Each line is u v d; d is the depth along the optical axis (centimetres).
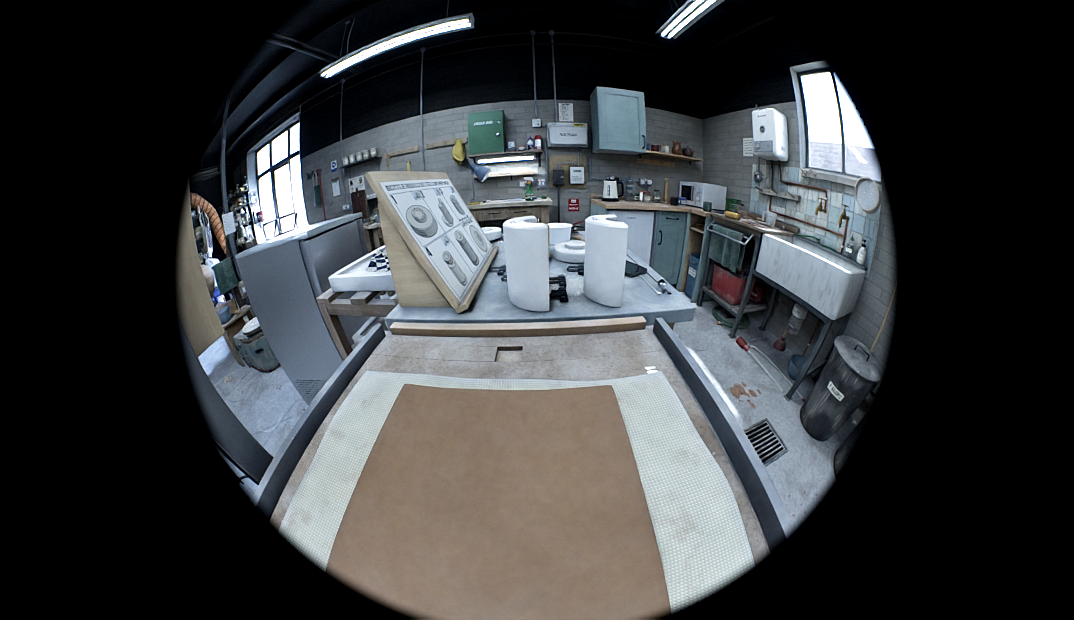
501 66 195.3
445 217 61.1
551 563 9.2
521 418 23.1
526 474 17.0
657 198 229.0
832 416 43.5
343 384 26.8
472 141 216.6
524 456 18.8
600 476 16.3
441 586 6.3
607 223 43.5
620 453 18.3
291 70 108.3
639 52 179.8
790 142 100.6
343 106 195.6
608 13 133.5
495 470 17.4
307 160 217.7
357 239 117.5
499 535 11.5
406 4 101.8
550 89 207.5
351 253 109.6
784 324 131.8
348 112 200.4
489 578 7.8
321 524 7.8
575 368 31.7
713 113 187.4
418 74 192.2
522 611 5.1
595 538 10.9
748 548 5.2
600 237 44.6
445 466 17.3
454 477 16.3
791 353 117.3
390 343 36.8
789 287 95.0
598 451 18.8
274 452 56.2
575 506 13.8
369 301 64.5
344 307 63.3
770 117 99.3
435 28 108.7
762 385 102.2
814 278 74.7
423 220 49.4
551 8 133.4
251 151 185.0
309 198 240.0
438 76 195.8
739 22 78.5
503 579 7.8
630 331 38.8
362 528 9.2
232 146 140.9
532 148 222.6
